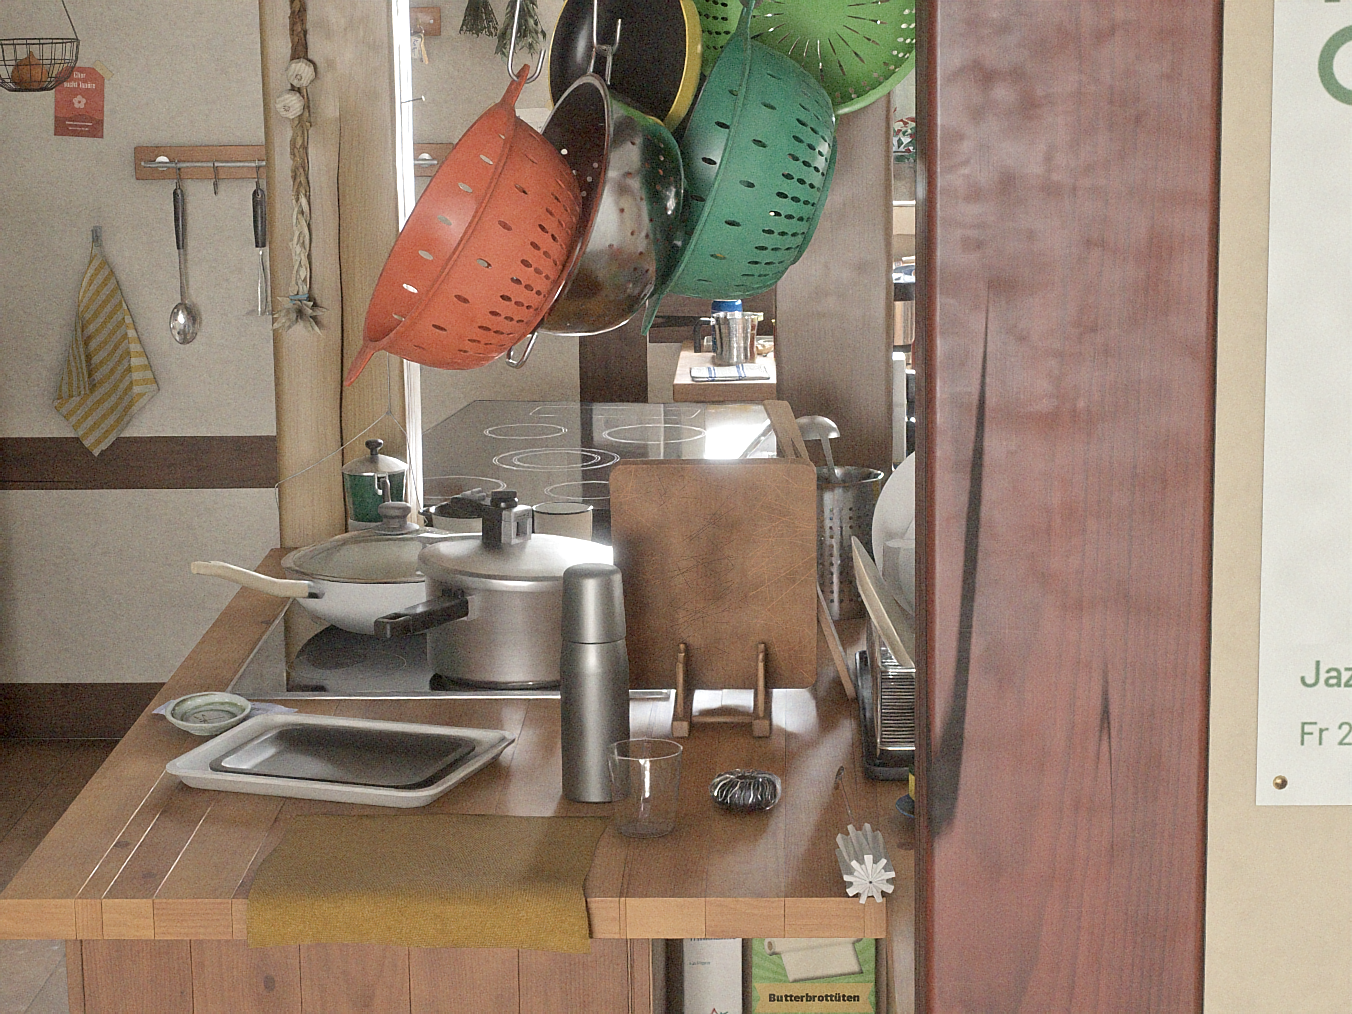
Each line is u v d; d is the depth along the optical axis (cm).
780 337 447.1
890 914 287.7
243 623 406.0
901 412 452.9
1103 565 197.0
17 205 668.8
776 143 283.3
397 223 443.3
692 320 668.4
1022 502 196.4
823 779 331.4
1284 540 196.1
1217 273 193.9
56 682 689.3
